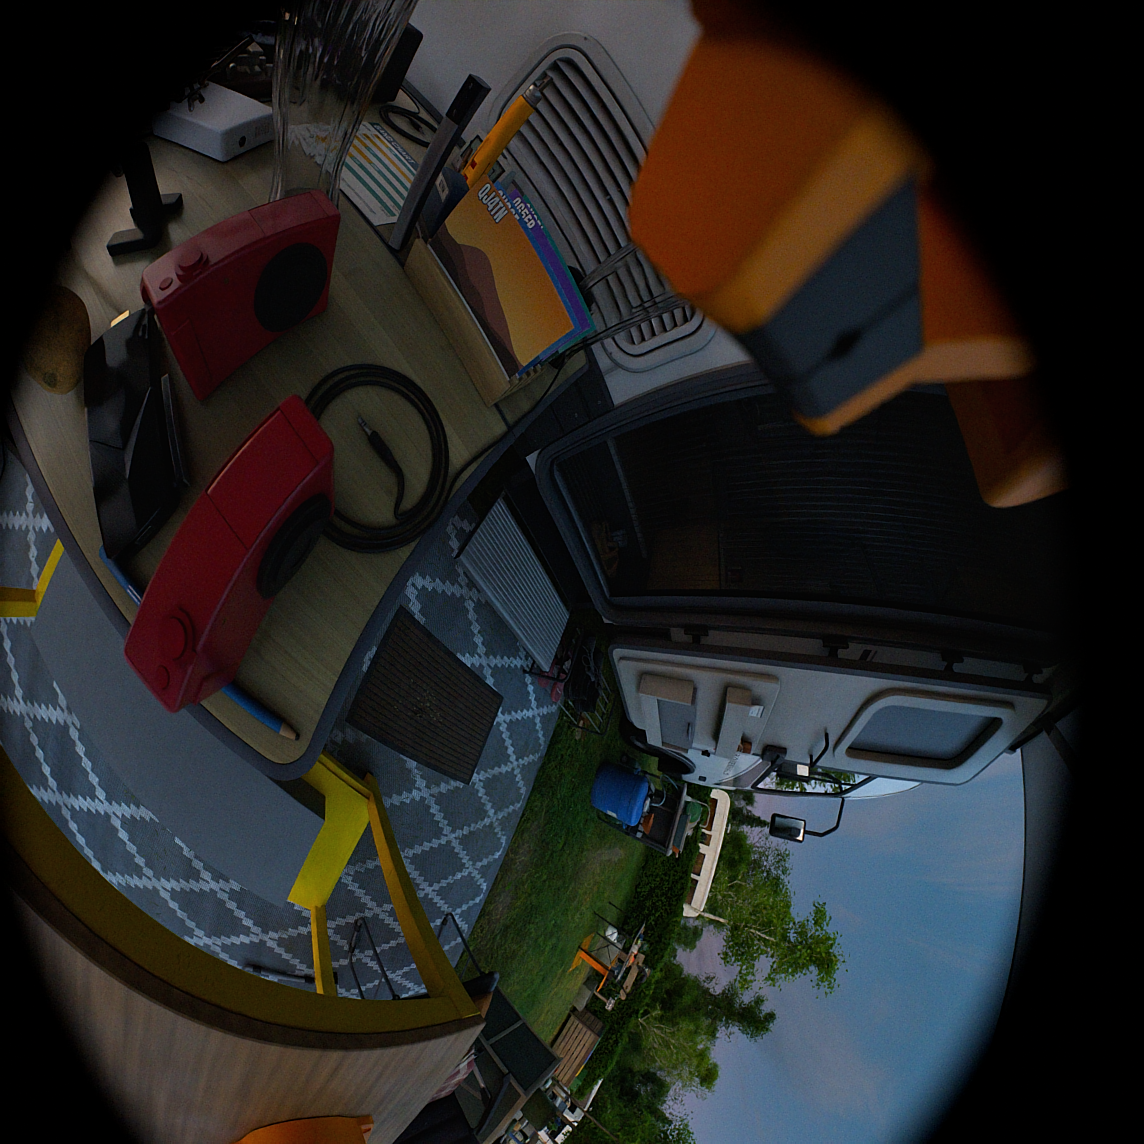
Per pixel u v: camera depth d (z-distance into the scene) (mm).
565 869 1712
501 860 1143
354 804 509
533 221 85
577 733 1602
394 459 127
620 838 2797
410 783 779
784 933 1753
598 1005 2853
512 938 1261
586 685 1069
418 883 782
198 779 159
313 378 79
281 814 301
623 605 908
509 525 788
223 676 51
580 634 1124
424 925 281
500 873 1136
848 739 345
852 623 296
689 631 702
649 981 2698
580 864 1897
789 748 586
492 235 81
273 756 85
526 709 1225
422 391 134
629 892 4000
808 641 429
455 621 903
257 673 80
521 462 778
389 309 100
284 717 92
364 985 515
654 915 3473
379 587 135
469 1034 145
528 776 1271
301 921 400
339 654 118
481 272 103
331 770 475
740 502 1211
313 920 339
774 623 495
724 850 14559
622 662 919
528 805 1293
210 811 170
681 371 277
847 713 335
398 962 659
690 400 317
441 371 144
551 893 1580
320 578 106
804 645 447
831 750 429
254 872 223
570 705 1514
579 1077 1727
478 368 155
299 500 59
